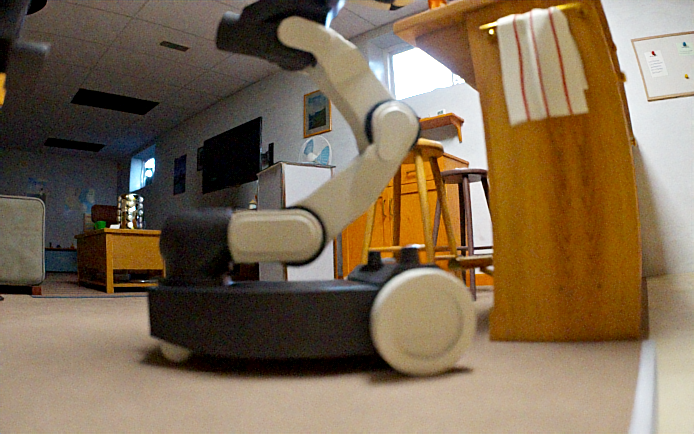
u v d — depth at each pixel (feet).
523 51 2.955
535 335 3.009
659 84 6.651
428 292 2.542
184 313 2.667
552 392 1.808
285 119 14.654
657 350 2.028
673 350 1.916
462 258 3.773
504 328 3.200
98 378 2.197
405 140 3.248
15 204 6.673
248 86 16.347
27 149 21.115
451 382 2.266
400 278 2.543
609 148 2.676
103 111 17.230
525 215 3.153
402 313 2.511
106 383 2.122
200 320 2.635
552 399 1.709
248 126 14.090
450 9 3.586
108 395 1.910
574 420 1.398
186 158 19.401
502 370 2.376
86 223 24.072
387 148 3.221
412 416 1.779
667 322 2.693
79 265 10.767
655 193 6.846
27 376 1.932
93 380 2.138
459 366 2.608
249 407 1.960
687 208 6.284
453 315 2.545
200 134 18.652
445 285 2.517
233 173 14.492
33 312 4.644
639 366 1.843
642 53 6.877
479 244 9.725
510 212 3.244
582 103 2.646
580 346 2.627
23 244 6.748
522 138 3.190
